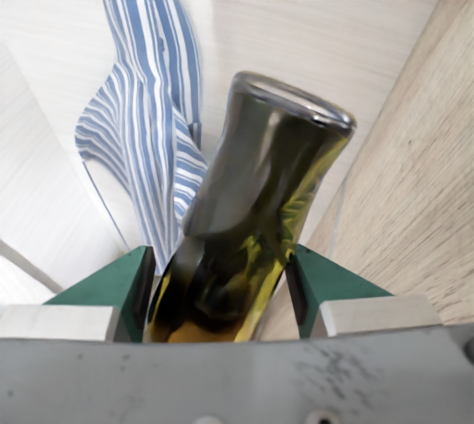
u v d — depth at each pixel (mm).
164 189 573
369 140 416
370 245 280
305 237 734
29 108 621
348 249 354
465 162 157
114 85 465
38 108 645
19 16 457
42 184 738
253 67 414
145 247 109
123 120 505
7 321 68
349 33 333
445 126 193
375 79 367
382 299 76
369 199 332
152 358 52
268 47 382
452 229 152
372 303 75
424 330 56
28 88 600
